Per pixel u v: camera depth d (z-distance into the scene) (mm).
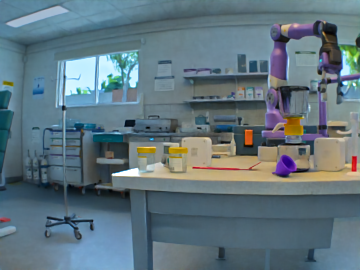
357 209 562
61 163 4239
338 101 709
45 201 3635
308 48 3834
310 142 1169
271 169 756
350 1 3221
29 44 5121
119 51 4498
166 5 3858
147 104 4457
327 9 3612
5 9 3384
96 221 2926
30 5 3422
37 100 5045
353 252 1872
